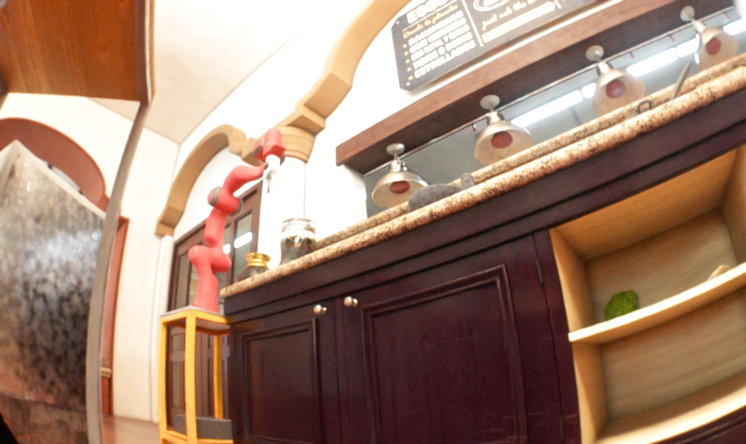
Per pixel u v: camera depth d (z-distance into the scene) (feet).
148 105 2.389
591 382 3.040
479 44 6.834
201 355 9.946
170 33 10.750
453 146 13.560
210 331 6.570
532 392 2.678
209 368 9.532
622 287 4.084
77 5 1.559
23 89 1.949
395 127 7.627
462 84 6.901
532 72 6.274
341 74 8.976
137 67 2.067
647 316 2.338
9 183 1.938
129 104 13.208
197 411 9.287
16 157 2.025
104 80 2.170
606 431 3.006
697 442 1.583
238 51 12.041
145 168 14.087
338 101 9.221
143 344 11.551
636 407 3.383
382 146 7.979
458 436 2.902
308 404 4.063
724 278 1.943
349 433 3.590
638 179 2.645
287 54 11.651
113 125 13.185
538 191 3.178
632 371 3.610
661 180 2.526
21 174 2.087
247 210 10.556
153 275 12.972
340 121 9.031
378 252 4.083
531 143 6.391
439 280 3.606
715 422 1.567
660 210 3.327
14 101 9.052
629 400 3.483
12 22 1.395
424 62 7.615
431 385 3.259
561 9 5.852
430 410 3.165
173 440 4.570
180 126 14.934
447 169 14.821
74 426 2.043
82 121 11.898
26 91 1.979
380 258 4.039
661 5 4.591
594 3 5.634
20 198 2.064
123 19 1.785
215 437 4.847
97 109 12.624
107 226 1.921
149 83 2.274
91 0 1.573
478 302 3.280
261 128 10.849
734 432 1.364
